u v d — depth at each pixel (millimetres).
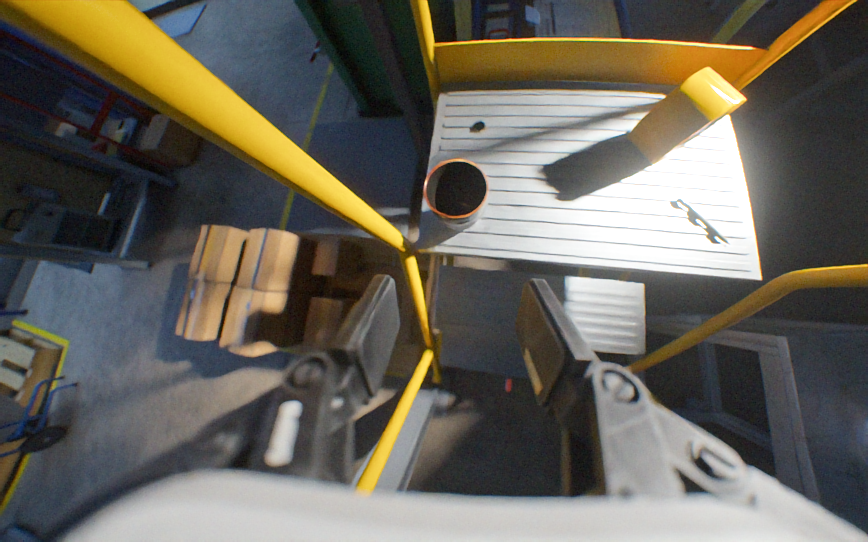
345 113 1364
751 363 780
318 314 858
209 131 76
